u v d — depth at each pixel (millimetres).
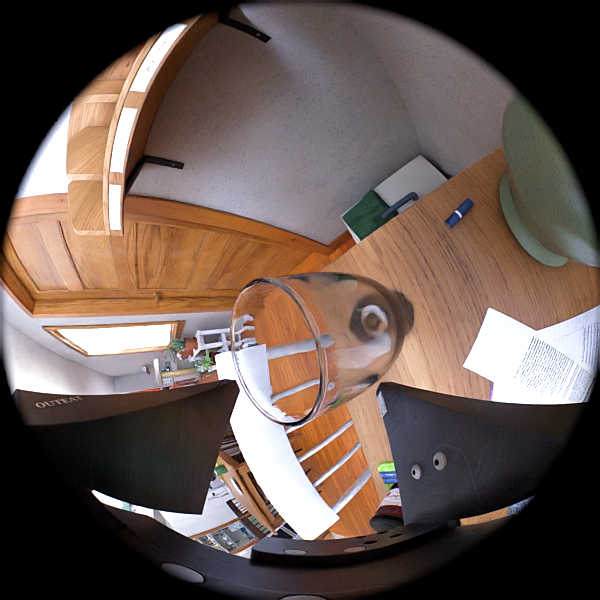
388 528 75
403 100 245
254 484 896
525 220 54
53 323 367
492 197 91
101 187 167
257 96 222
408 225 170
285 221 726
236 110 243
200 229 669
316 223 806
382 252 196
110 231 184
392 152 472
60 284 341
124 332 1064
